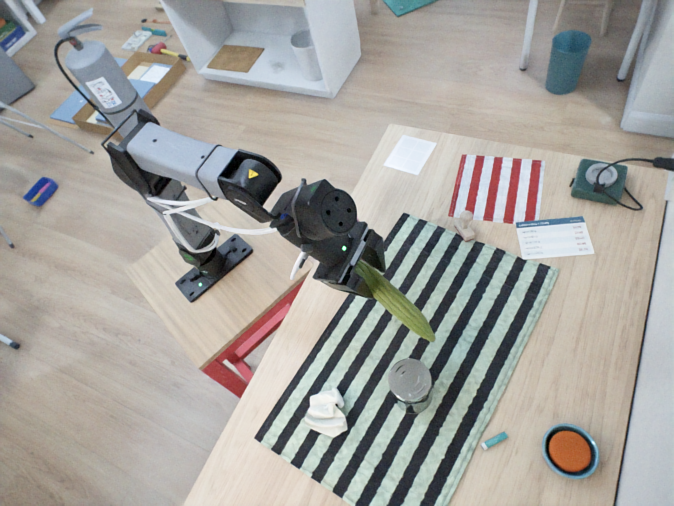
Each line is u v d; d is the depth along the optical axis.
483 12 2.671
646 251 0.824
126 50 3.250
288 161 2.350
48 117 3.001
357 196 1.022
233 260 1.085
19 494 1.715
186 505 0.753
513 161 0.986
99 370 1.926
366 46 2.723
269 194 0.621
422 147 1.059
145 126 0.680
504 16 2.614
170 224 0.838
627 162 1.945
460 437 0.722
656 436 0.576
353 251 0.669
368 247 0.694
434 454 0.717
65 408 1.865
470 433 0.722
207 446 1.669
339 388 0.801
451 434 0.727
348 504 0.707
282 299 1.038
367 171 1.055
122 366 1.914
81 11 3.712
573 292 0.811
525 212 0.914
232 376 1.079
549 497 0.661
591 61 2.295
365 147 2.294
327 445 0.755
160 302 1.076
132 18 3.480
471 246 0.895
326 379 0.814
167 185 0.786
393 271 0.901
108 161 2.640
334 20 2.314
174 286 1.093
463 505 0.677
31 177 2.704
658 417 0.588
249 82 2.726
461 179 0.988
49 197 2.577
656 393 0.622
